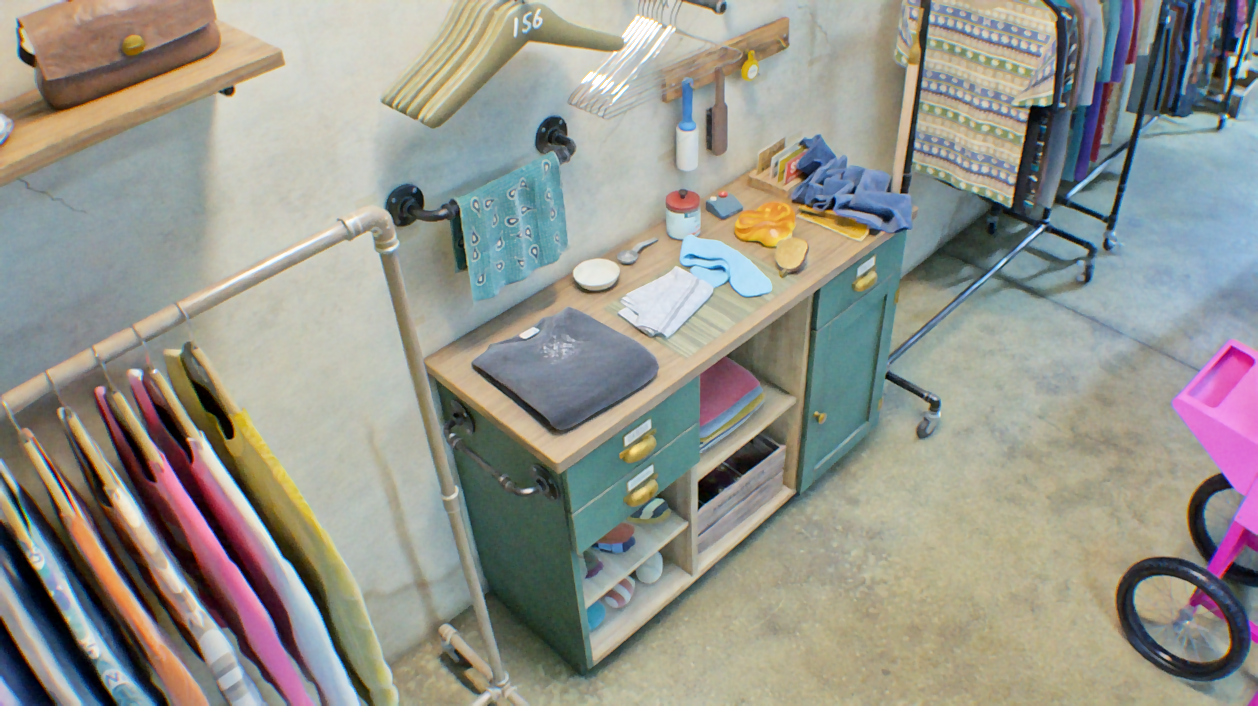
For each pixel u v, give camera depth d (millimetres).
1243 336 3158
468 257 1797
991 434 2864
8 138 1075
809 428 2463
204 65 1194
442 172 1797
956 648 2302
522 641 2388
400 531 2158
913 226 3382
